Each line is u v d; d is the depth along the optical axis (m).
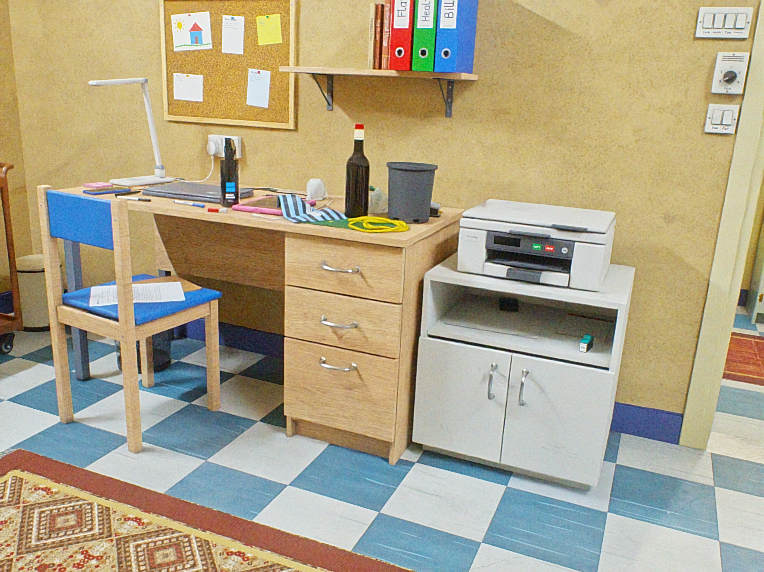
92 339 3.061
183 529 1.786
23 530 1.752
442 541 1.796
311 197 2.470
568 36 2.191
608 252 2.063
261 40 2.613
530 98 2.285
